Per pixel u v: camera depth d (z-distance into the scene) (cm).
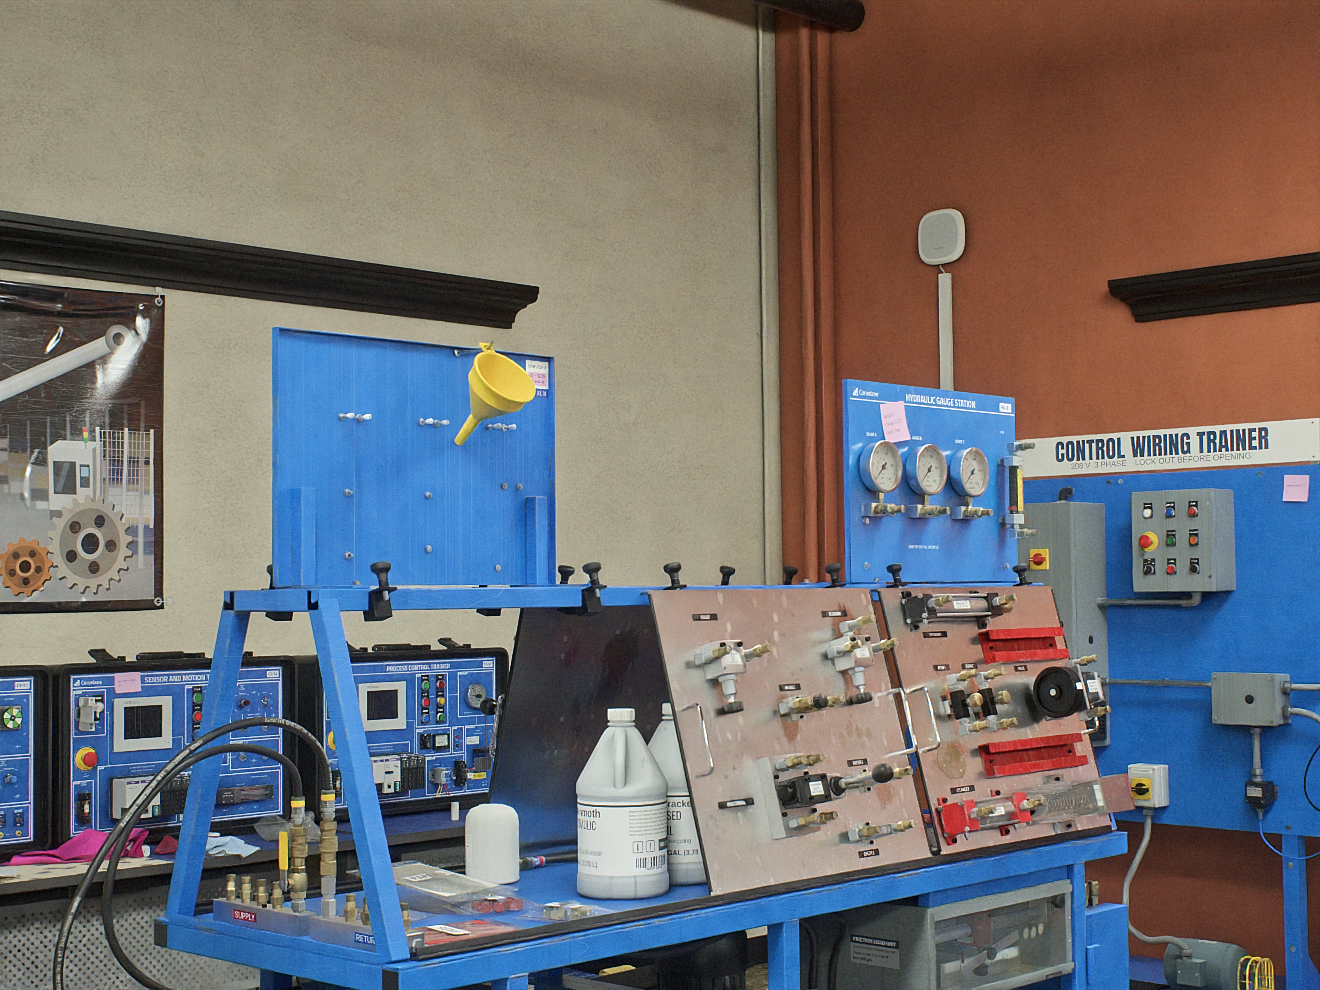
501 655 610.1
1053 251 682.1
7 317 526.3
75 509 536.8
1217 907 631.3
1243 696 568.1
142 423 554.1
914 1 727.7
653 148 712.9
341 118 610.9
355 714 267.9
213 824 532.3
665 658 311.7
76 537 537.1
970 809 346.1
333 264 594.8
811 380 742.0
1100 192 669.6
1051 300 682.0
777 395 757.4
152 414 556.9
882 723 345.7
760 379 750.5
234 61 583.0
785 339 757.0
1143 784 591.4
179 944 292.1
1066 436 624.7
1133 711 604.3
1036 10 689.9
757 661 327.2
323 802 277.0
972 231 706.3
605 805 309.7
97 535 542.5
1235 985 564.7
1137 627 604.2
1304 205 617.7
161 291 561.0
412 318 627.9
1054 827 372.8
